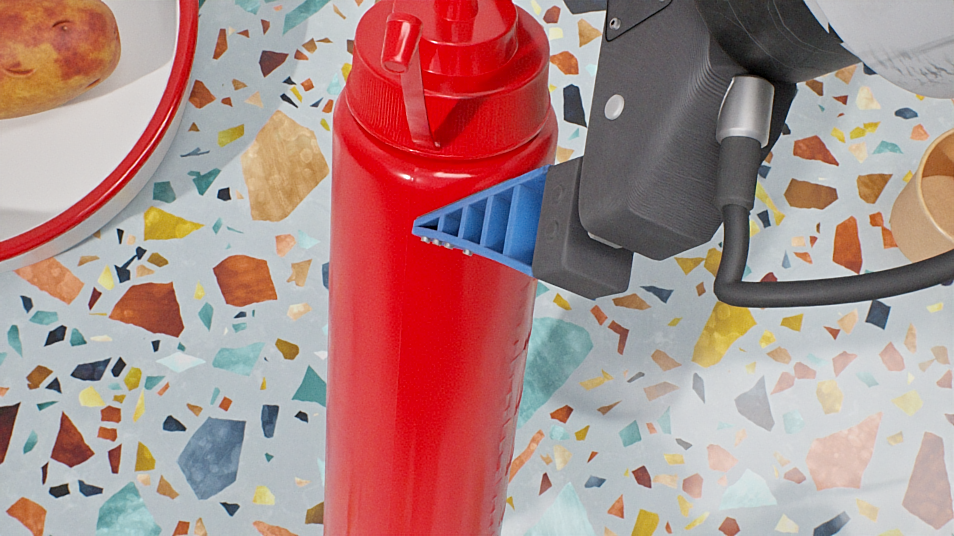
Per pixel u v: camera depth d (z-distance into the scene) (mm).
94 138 724
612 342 707
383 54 321
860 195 729
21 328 701
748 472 694
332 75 736
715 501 690
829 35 298
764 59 312
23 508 681
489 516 523
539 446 694
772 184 729
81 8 683
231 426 692
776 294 297
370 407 474
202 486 685
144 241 713
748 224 308
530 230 364
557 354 705
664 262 718
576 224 341
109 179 655
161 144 697
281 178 723
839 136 736
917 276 285
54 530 679
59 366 697
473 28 401
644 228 327
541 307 710
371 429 480
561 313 710
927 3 262
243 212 718
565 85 739
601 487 690
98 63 687
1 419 690
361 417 480
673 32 322
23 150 721
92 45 682
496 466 505
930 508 692
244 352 701
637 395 701
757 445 697
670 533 686
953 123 739
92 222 688
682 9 322
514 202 364
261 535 681
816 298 293
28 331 701
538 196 368
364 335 455
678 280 716
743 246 305
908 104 741
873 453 698
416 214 414
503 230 375
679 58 317
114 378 696
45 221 652
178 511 682
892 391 705
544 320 709
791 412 701
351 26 743
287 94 733
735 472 694
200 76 734
